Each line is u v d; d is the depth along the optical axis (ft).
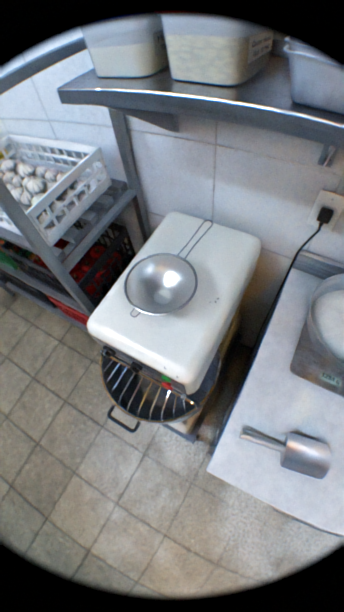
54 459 4.611
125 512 4.100
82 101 1.351
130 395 3.393
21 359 5.690
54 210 2.607
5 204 1.670
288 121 0.966
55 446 4.728
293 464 1.865
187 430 3.319
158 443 4.621
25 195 2.515
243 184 2.349
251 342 5.103
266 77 1.136
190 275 2.164
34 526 4.027
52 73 2.211
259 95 1.022
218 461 1.967
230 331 3.891
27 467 4.562
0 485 4.406
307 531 3.660
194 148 2.283
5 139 2.980
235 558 3.595
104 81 1.289
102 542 3.873
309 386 2.171
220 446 2.019
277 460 1.922
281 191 2.208
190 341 2.030
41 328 6.034
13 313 6.326
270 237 2.709
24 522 4.062
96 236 2.687
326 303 2.225
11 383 5.427
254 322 4.385
